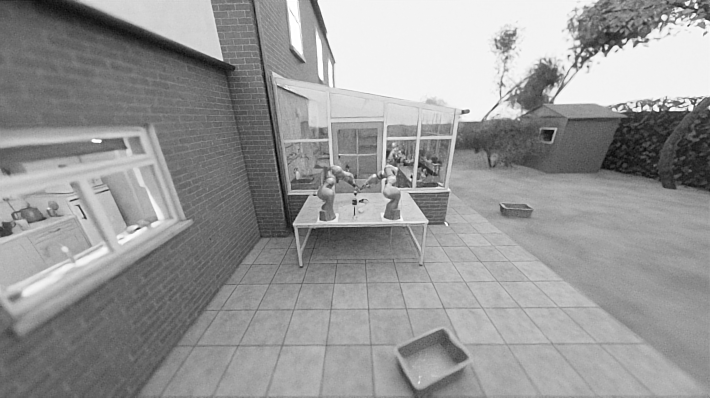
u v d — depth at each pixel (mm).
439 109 3782
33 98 1279
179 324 2294
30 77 1269
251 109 3380
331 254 3679
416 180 4471
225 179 3142
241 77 3214
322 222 3078
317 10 7684
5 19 1181
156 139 2075
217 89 2993
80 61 1502
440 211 4484
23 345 1226
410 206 3565
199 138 2633
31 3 1278
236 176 3431
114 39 1717
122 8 2917
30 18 1273
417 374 1929
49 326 1330
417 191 4296
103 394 1604
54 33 1374
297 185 4452
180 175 2339
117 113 1730
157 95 2083
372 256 3600
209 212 2789
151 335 1983
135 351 1839
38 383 1281
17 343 1204
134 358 1829
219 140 3018
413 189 4337
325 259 3553
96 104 1590
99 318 1587
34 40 1287
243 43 3053
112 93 1697
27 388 1238
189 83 2488
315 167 7073
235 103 3349
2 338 1154
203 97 2714
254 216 4011
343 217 3229
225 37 3029
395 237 4151
